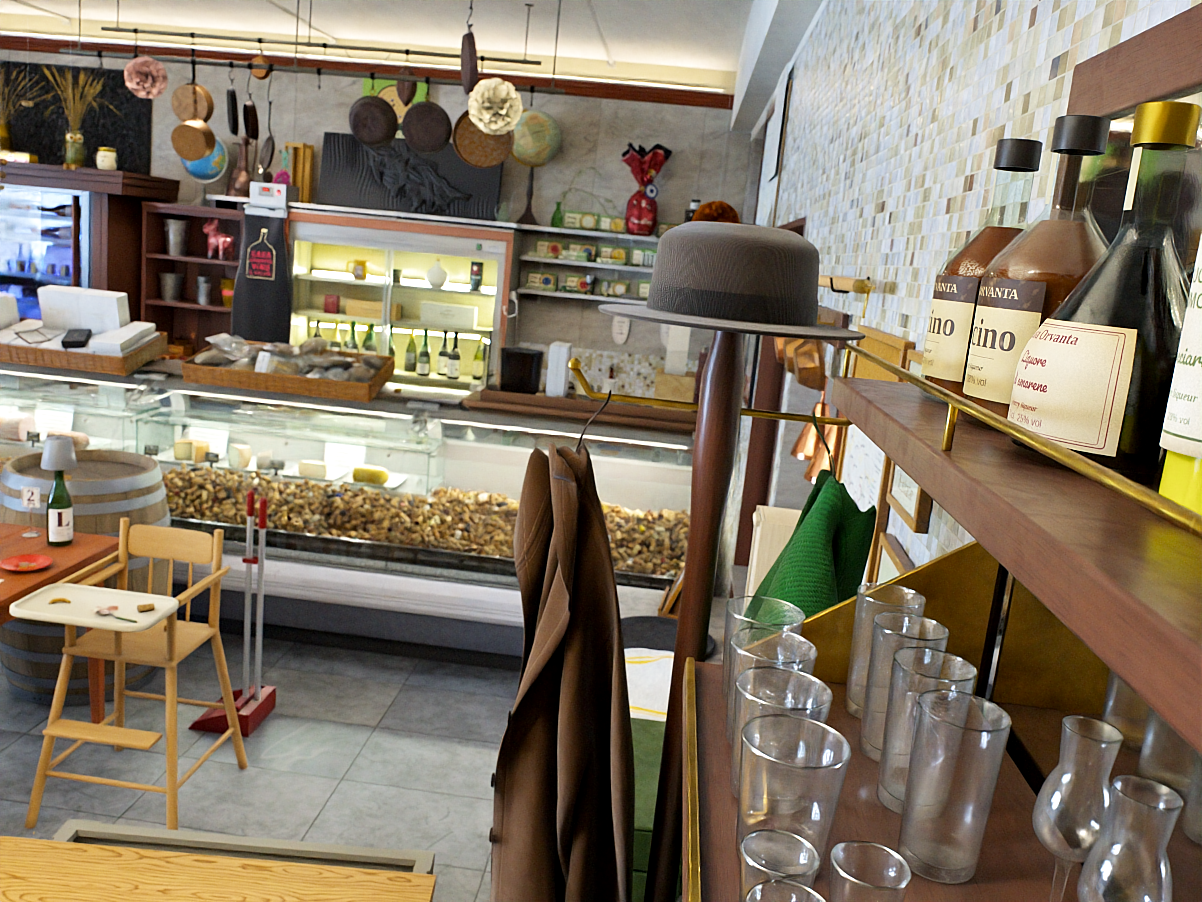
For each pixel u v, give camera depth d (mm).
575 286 6478
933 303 803
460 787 3489
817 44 3167
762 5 4139
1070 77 955
